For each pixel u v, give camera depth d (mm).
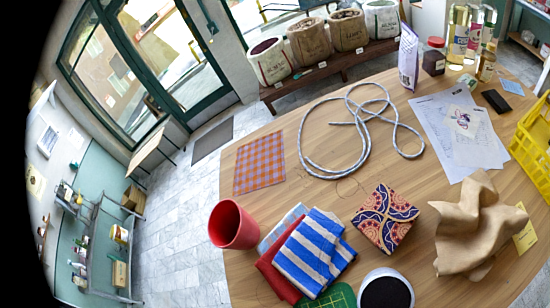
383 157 453
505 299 212
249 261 379
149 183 1974
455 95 502
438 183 386
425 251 321
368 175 437
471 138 419
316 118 573
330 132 531
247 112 2085
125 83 5323
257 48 1617
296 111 613
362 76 1950
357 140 496
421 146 445
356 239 366
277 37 1600
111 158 1457
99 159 1198
